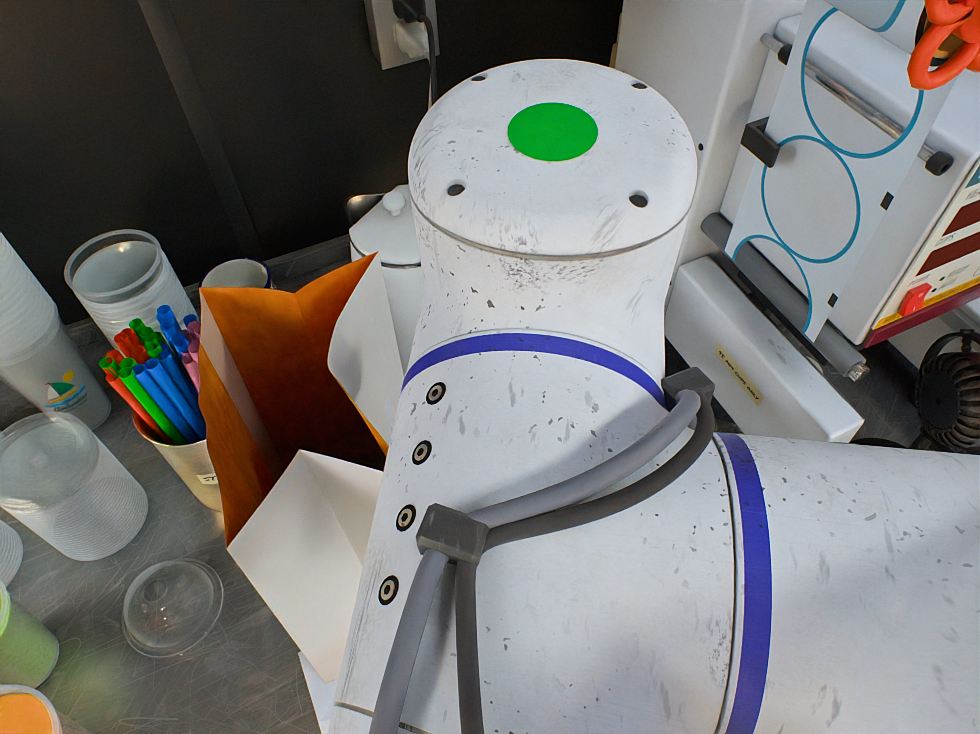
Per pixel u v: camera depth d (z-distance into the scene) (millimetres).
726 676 183
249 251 961
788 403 667
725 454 209
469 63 898
